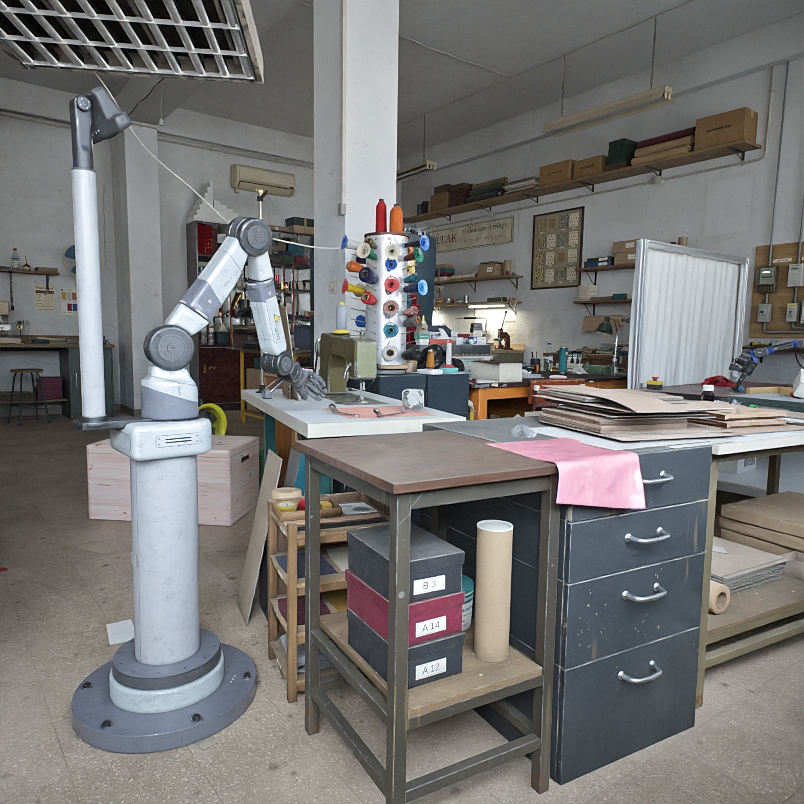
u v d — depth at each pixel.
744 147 5.704
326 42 3.691
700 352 4.558
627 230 6.824
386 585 1.316
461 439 1.644
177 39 3.354
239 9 2.845
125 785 1.459
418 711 1.254
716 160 6.044
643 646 1.569
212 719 1.628
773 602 1.983
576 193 7.323
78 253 1.535
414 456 1.406
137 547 1.680
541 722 1.427
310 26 5.636
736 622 1.846
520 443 1.596
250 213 8.526
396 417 2.056
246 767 1.520
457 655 1.370
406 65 6.405
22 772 1.501
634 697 1.571
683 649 1.650
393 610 1.208
